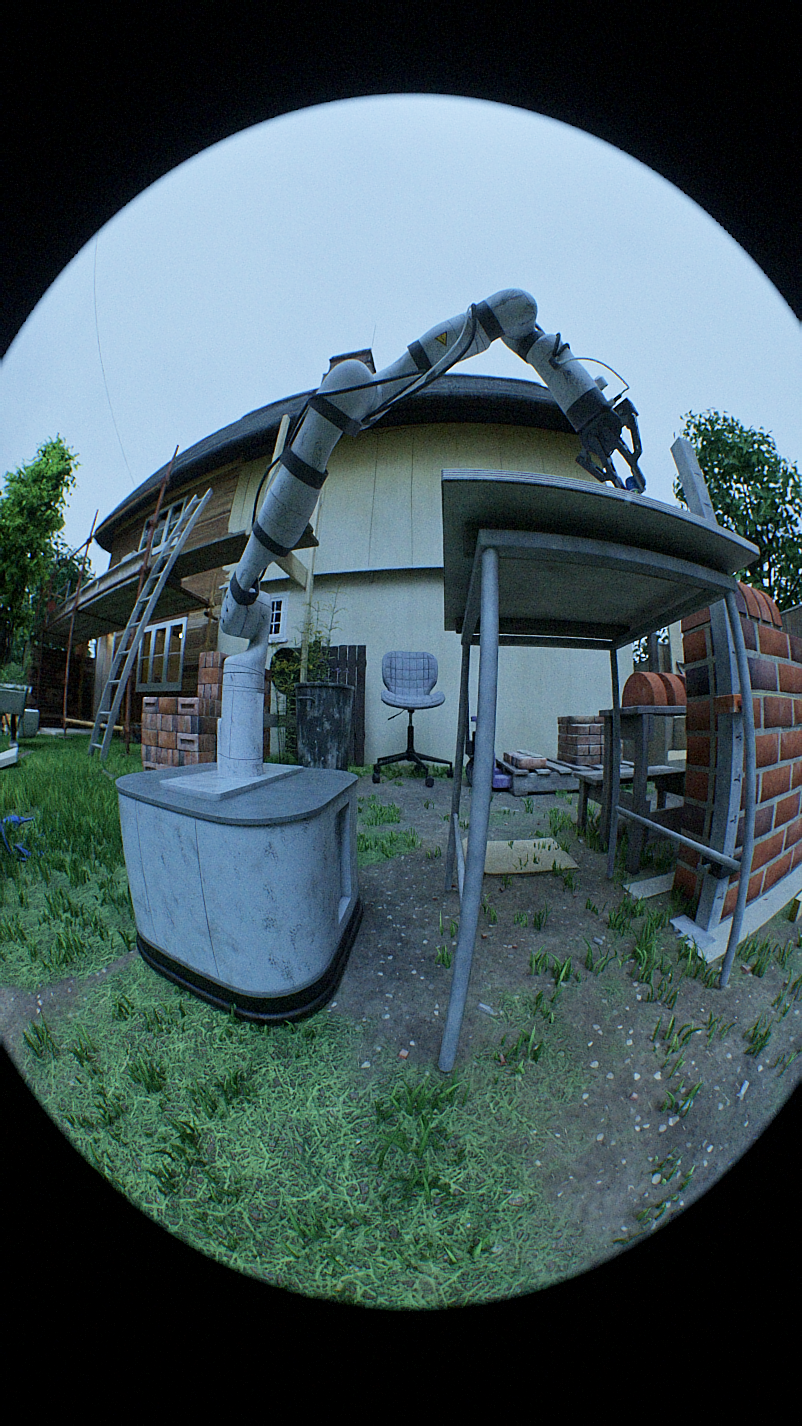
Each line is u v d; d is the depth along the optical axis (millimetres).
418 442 3681
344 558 3693
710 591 335
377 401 396
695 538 279
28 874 268
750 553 242
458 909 705
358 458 3769
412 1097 226
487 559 334
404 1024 362
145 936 325
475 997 414
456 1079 239
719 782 416
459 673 3455
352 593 3653
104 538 4587
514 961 494
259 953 327
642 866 754
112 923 362
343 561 3693
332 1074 259
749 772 261
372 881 846
